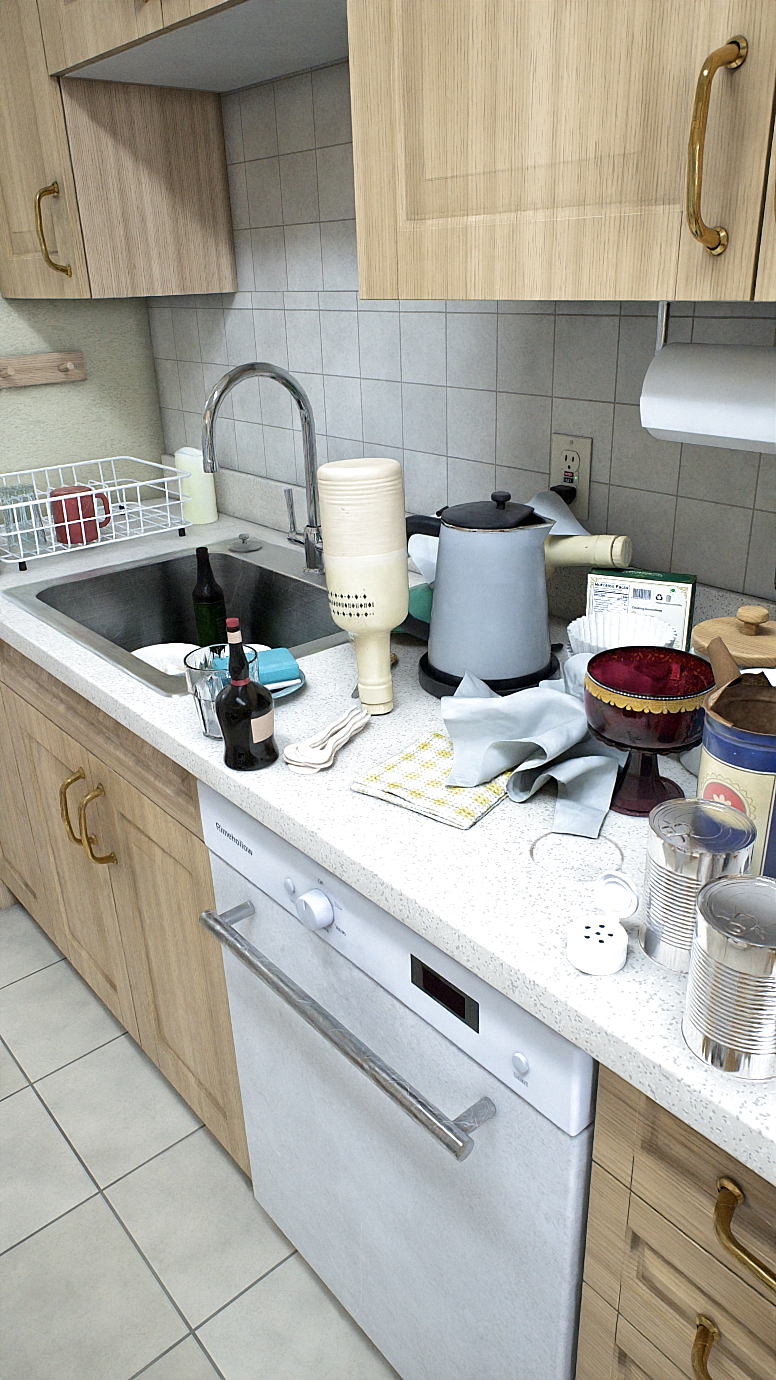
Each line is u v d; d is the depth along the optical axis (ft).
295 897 3.378
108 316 6.795
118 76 5.012
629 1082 2.163
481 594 3.625
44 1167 5.362
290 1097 3.996
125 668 4.201
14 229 5.837
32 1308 4.629
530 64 2.770
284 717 3.719
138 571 5.712
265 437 6.254
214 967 4.347
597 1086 2.526
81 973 6.266
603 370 4.105
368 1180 3.635
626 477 4.175
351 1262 4.010
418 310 4.849
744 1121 1.927
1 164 5.710
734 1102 1.962
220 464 6.794
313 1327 4.506
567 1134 2.568
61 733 5.087
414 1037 3.043
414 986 2.925
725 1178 2.197
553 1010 2.300
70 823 5.035
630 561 3.912
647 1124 2.381
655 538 4.152
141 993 5.350
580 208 2.798
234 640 3.188
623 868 2.728
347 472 3.286
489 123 2.939
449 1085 2.962
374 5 3.147
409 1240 3.511
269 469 6.328
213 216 5.764
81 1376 4.336
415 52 3.092
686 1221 2.352
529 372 4.418
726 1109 1.956
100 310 6.745
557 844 2.851
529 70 2.778
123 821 4.807
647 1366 2.658
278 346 5.853
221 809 3.647
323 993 3.461
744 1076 2.003
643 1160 2.415
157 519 6.798
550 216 2.869
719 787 2.425
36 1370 4.366
